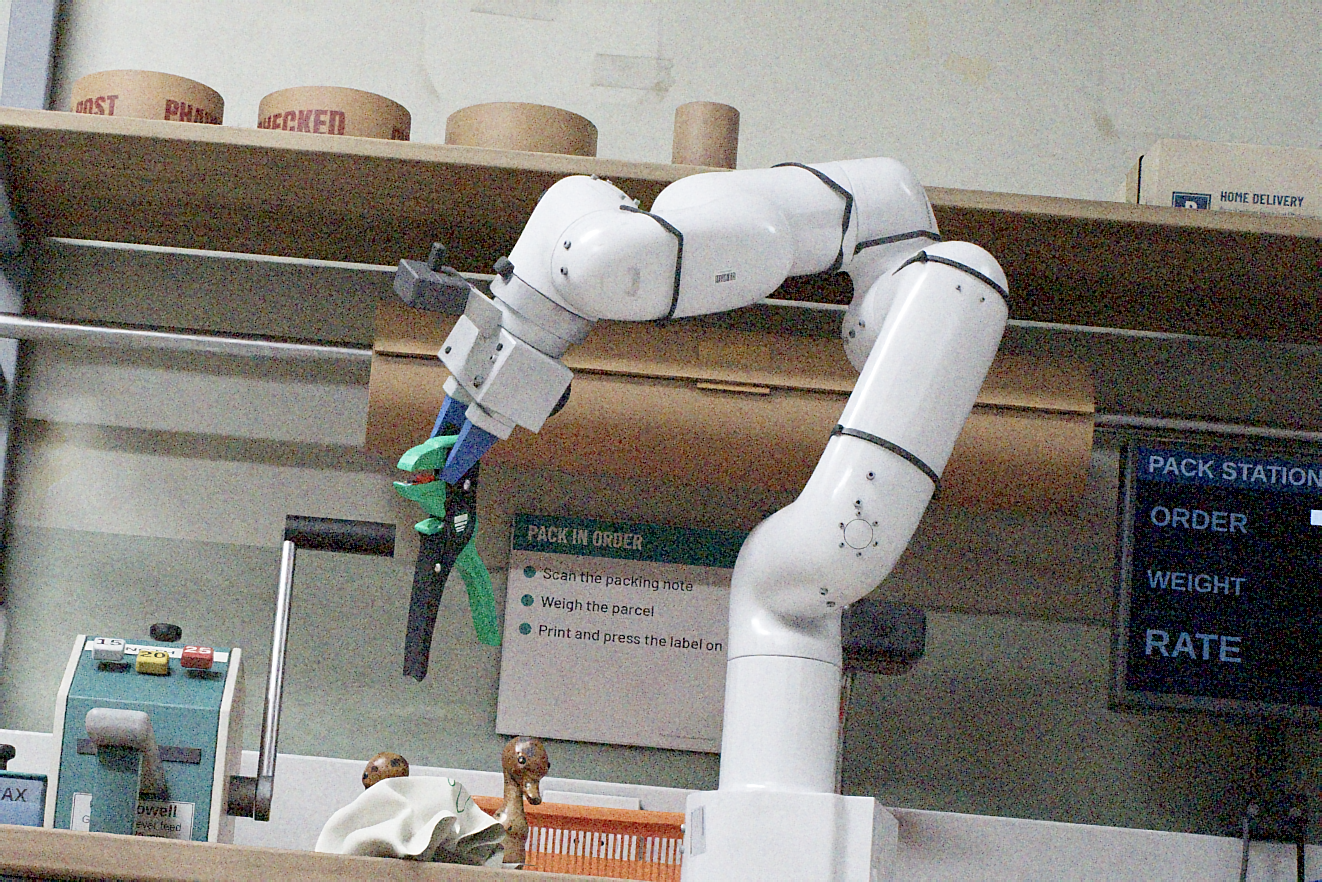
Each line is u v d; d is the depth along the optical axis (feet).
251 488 10.668
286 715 10.543
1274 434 10.151
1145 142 10.868
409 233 10.396
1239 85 10.902
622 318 8.362
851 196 8.507
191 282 10.784
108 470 10.678
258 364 10.738
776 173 8.567
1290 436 10.150
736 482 10.136
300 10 10.942
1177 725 10.541
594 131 10.199
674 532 10.617
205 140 9.760
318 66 10.909
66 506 10.658
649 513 10.656
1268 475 9.994
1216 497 9.982
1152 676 9.890
